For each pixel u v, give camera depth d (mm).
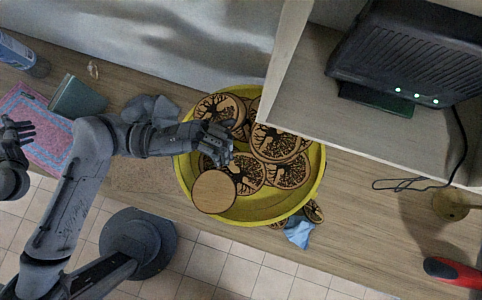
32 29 871
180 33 568
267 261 1700
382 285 832
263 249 847
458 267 732
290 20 146
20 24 861
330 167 885
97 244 1714
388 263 841
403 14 237
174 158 498
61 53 940
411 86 330
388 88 351
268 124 381
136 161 884
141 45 703
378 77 334
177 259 1701
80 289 1071
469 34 234
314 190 490
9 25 910
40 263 382
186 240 1717
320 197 870
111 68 933
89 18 644
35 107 908
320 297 1670
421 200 870
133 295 1671
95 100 842
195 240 1718
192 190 481
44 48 943
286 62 192
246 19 446
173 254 1673
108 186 874
